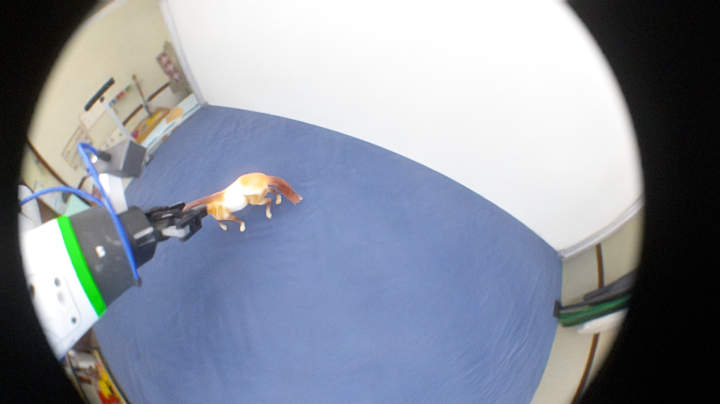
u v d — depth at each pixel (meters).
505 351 0.204
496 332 0.238
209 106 0.696
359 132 0.495
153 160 0.533
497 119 0.240
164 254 0.344
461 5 0.103
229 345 0.258
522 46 0.088
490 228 0.369
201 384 0.195
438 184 0.436
